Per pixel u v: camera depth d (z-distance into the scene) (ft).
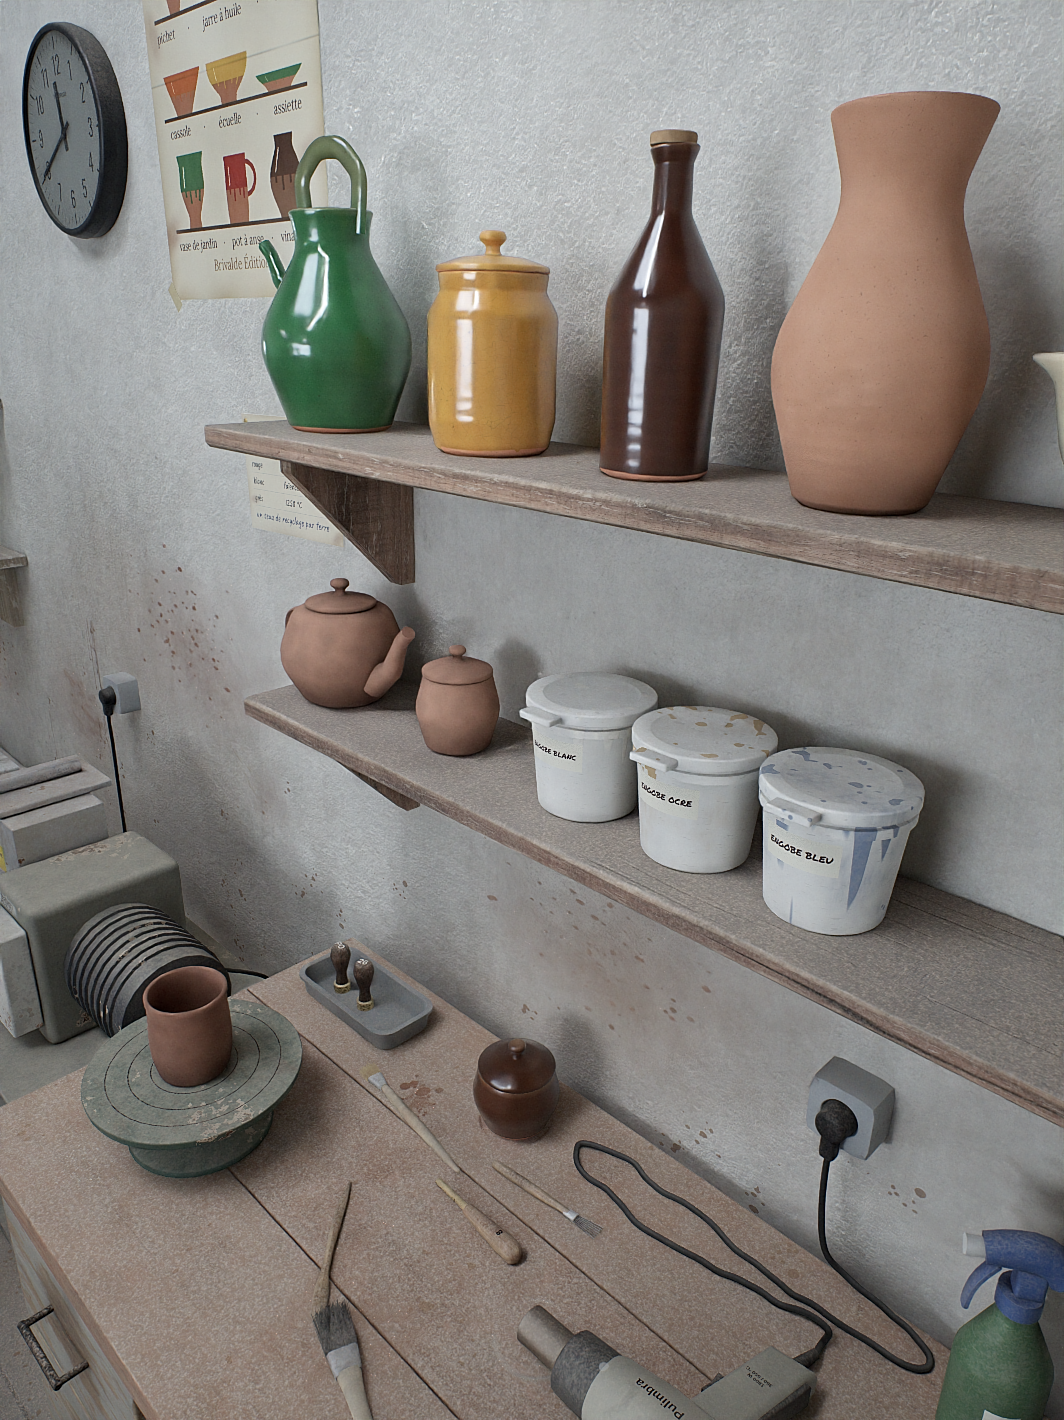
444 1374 3.109
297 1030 4.588
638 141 3.039
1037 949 2.661
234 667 5.647
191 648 5.963
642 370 2.604
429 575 4.241
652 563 3.395
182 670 6.121
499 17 3.286
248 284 4.639
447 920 4.779
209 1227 3.590
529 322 2.965
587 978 4.163
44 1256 3.565
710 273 2.579
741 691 3.268
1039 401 2.444
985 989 2.496
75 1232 3.559
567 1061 4.395
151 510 5.888
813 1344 3.225
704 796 2.863
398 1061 4.405
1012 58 2.308
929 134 2.014
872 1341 3.215
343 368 3.478
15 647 8.177
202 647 5.861
